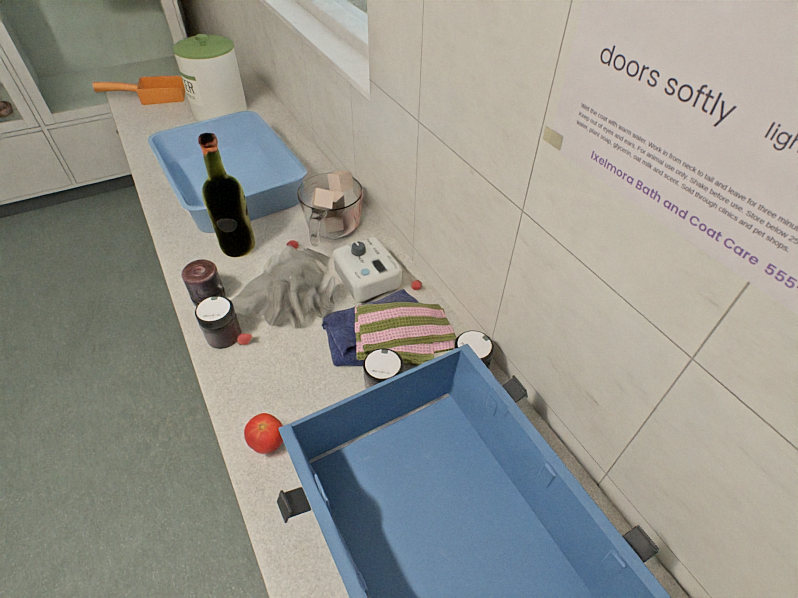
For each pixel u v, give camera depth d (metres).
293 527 0.740
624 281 0.596
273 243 1.178
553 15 0.552
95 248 2.429
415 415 0.869
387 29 0.885
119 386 1.896
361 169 1.238
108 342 2.038
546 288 0.738
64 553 1.495
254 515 0.751
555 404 0.825
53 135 2.402
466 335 0.894
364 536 0.730
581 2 0.514
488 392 0.778
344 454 0.817
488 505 0.764
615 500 0.767
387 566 0.703
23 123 2.313
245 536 1.536
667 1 0.435
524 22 0.593
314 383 0.914
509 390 0.783
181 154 1.402
